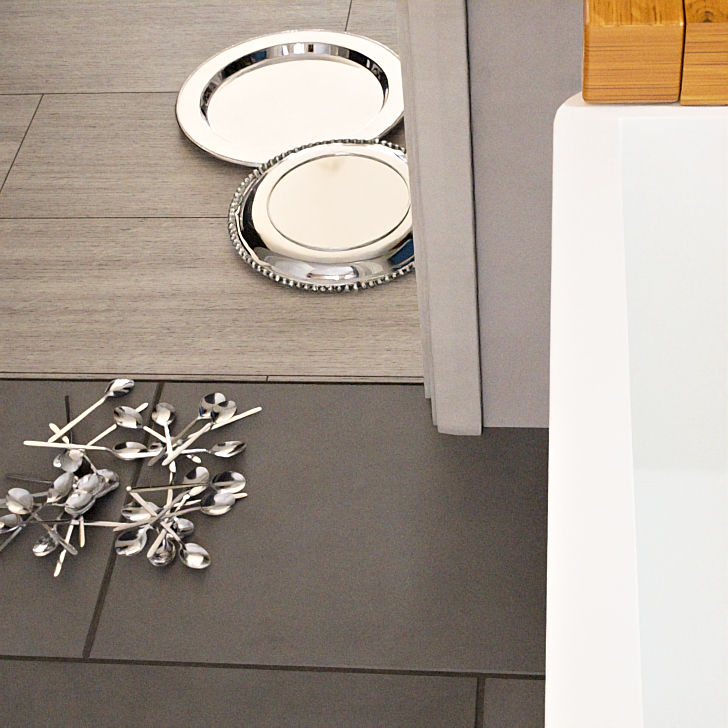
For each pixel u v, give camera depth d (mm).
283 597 1558
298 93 2230
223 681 1490
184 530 1632
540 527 1596
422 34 1343
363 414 1740
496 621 1514
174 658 1515
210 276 1943
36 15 2463
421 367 1788
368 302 1880
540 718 1428
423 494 1644
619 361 535
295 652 1507
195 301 1910
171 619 1550
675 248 687
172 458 1676
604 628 453
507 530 1597
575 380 530
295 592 1562
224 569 1592
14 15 2469
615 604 459
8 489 1702
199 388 1794
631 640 449
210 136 2139
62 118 2238
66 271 1976
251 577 1581
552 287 567
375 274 1904
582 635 452
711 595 732
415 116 1420
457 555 1579
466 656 1486
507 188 1469
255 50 2295
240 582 1577
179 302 1911
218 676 1494
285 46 2302
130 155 2154
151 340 1864
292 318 1871
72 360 1850
